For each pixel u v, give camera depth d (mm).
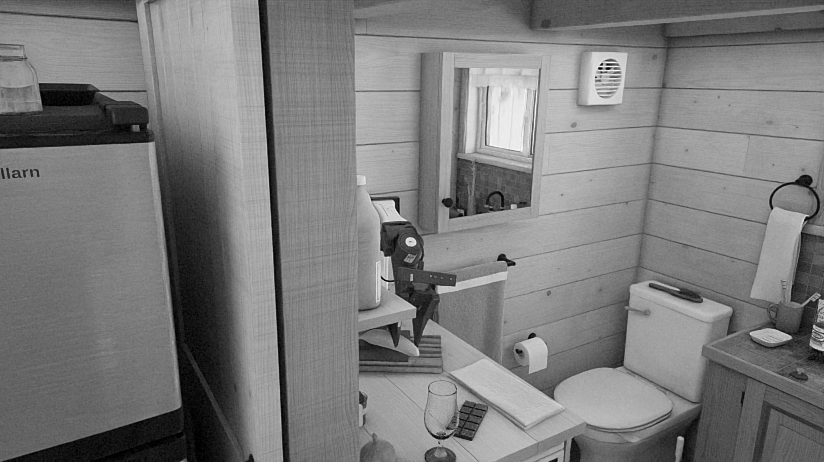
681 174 2517
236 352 1000
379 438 1360
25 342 737
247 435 958
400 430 1391
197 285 1226
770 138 2198
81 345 772
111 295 777
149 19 1255
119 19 1404
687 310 2367
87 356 779
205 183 1032
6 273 709
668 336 2466
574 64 2234
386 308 1112
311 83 817
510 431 1395
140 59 1445
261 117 775
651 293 2512
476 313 2141
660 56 2489
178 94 1124
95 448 813
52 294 740
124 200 759
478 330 2169
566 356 2640
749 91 2239
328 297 915
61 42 1354
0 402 739
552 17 1978
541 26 2025
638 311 2535
